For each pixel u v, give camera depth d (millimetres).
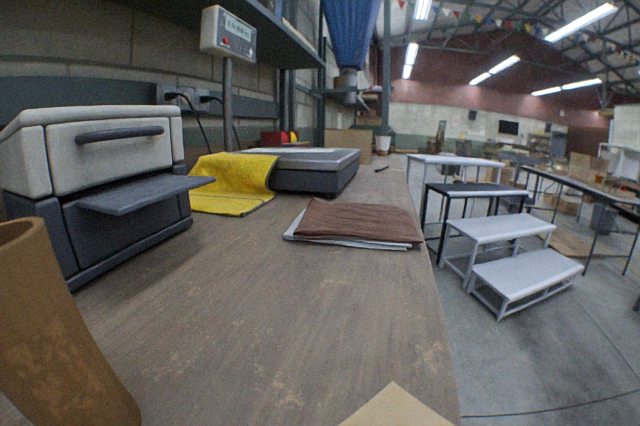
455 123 11577
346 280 224
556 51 8819
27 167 107
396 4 6721
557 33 3618
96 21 374
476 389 816
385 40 1361
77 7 308
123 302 162
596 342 860
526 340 1025
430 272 235
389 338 155
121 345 121
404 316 176
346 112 3917
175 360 122
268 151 616
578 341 913
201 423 88
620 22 4217
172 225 285
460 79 10835
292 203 454
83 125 153
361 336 157
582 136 8718
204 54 824
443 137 7862
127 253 215
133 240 224
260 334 155
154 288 188
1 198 226
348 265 250
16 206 141
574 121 9646
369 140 976
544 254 1556
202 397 102
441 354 137
